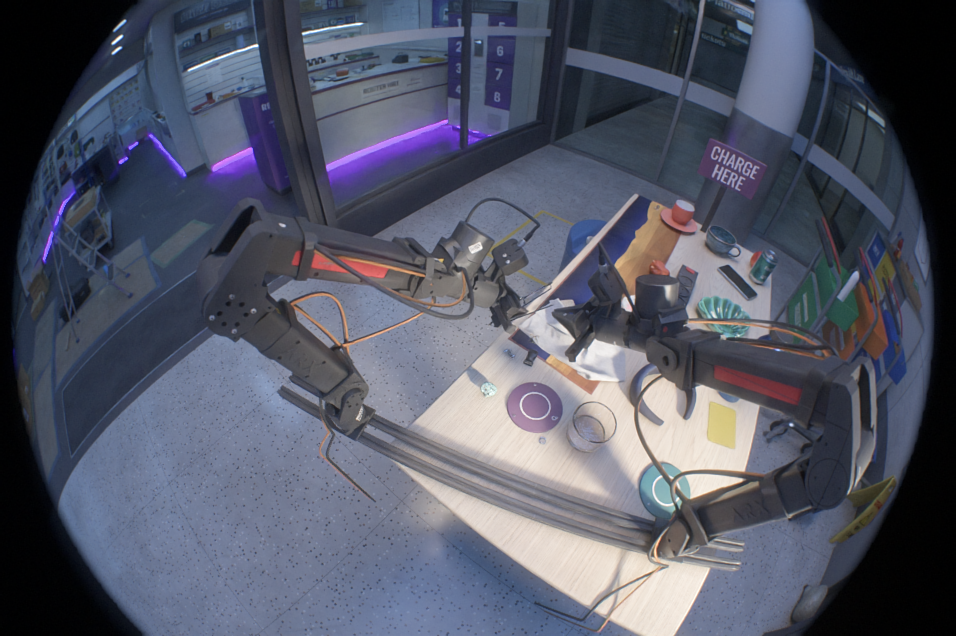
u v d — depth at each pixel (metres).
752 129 1.757
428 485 0.542
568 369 0.706
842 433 0.158
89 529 0.804
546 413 0.635
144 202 3.244
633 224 1.098
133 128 5.422
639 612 0.388
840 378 0.172
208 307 0.258
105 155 3.527
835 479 0.157
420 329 1.980
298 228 0.314
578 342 0.515
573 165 3.606
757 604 0.877
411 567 1.159
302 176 1.820
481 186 3.144
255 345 0.338
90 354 1.662
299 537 1.192
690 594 0.394
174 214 2.935
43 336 1.662
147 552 0.937
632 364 0.718
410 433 0.584
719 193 0.984
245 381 1.684
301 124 1.620
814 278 2.553
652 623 0.371
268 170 2.844
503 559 1.194
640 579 0.412
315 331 1.941
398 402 1.666
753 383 0.275
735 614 0.882
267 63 1.297
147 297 2.087
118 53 2.121
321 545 1.183
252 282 0.278
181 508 1.164
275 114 1.541
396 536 1.241
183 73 2.691
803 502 0.199
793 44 1.078
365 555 1.176
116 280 2.223
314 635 0.910
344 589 1.069
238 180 3.363
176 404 1.535
